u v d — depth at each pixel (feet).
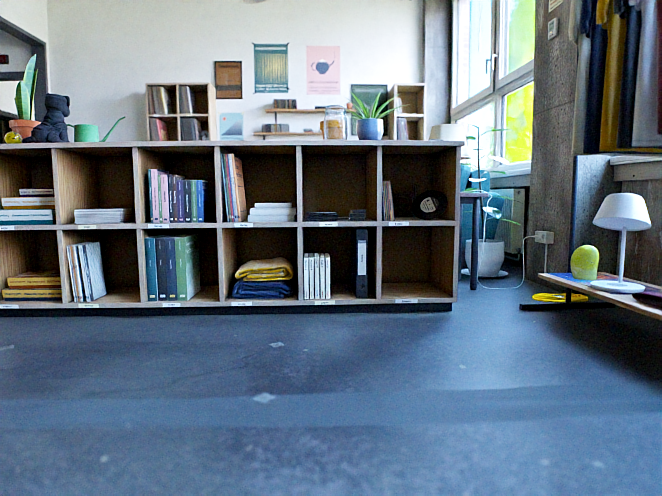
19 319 6.552
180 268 6.687
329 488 2.711
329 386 4.218
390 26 17.971
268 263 7.277
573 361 4.769
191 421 3.537
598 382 4.207
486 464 2.936
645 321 6.250
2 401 3.842
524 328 6.015
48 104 6.493
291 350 5.229
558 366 4.636
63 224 6.493
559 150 8.245
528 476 2.792
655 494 2.563
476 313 6.829
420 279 8.111
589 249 6.234
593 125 5.338
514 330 5.931
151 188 6.543
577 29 5.460
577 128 5.583
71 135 17.876
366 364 4.774
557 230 8.370
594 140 5.364
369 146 6.631
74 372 4.535
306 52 17.937
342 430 3.407
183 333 5.896
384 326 6.185
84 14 17.330
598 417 3.528
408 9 17.922
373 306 6.935
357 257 6.817
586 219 7.878
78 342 5.503
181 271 6.693
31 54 17.097
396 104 17.293
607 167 7.782
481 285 8.627
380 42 18.030
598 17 4.924
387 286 7.765
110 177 7.629
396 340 5.572
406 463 2.966
